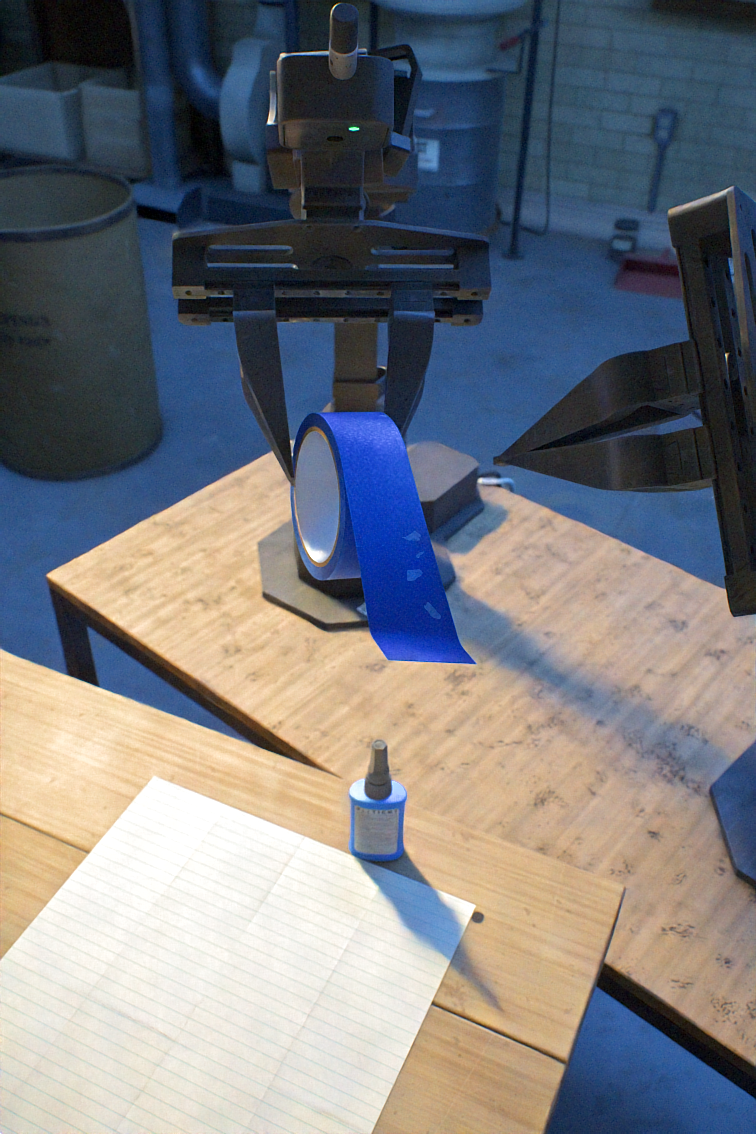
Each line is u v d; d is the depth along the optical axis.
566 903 0.726
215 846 0.756
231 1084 0.623
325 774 0.812
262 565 1.127
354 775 0.912
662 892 0.825
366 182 0.529
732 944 0.790
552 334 3.490
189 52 4.037
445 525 1.192
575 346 3.424
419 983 0.676
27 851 0.751
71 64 4.691
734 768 0.915
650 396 0.385
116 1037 0.644
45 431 2.651
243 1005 0.662
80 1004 0.660
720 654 1.044
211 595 1.100
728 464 0.374
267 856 0.750
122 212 2.467
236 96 3.928
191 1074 0.627
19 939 0.695
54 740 0.834
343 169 0.481
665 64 3.748
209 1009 0.659
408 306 0.495
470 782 0.909
